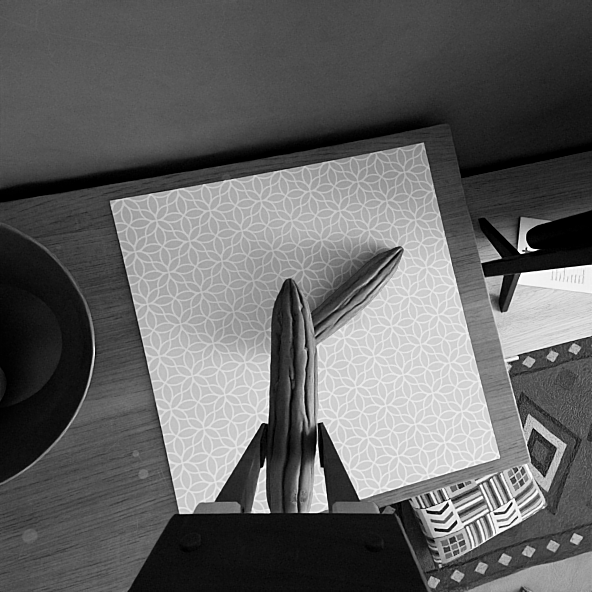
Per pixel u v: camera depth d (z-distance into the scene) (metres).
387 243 0.427
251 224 0.409
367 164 0.428
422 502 1.134
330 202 0.421
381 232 0.426
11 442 0.333
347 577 0.098
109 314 0.389
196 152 0.404
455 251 0.438
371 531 0.117
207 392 0.397
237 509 0.141
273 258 0.410
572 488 1.301
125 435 0.387
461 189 0.441
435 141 0.440
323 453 0.217
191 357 0.396
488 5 0.279
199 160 0.426
